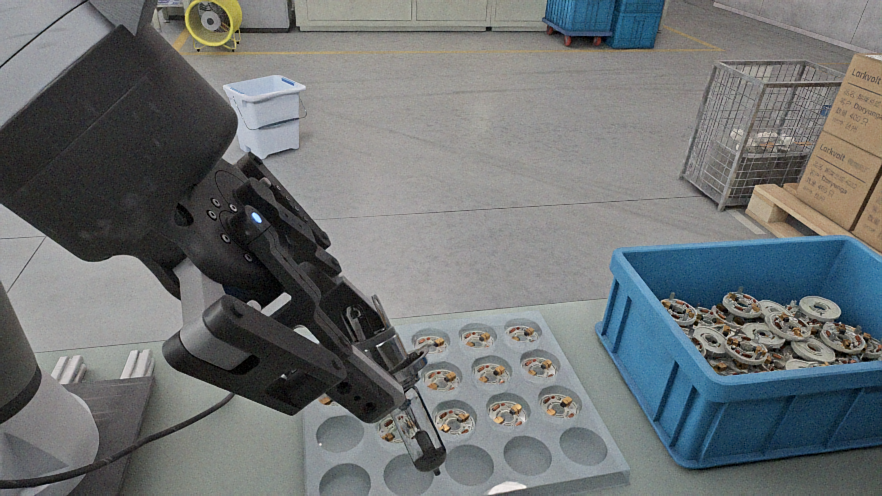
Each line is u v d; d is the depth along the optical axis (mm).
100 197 170
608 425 564
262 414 557
